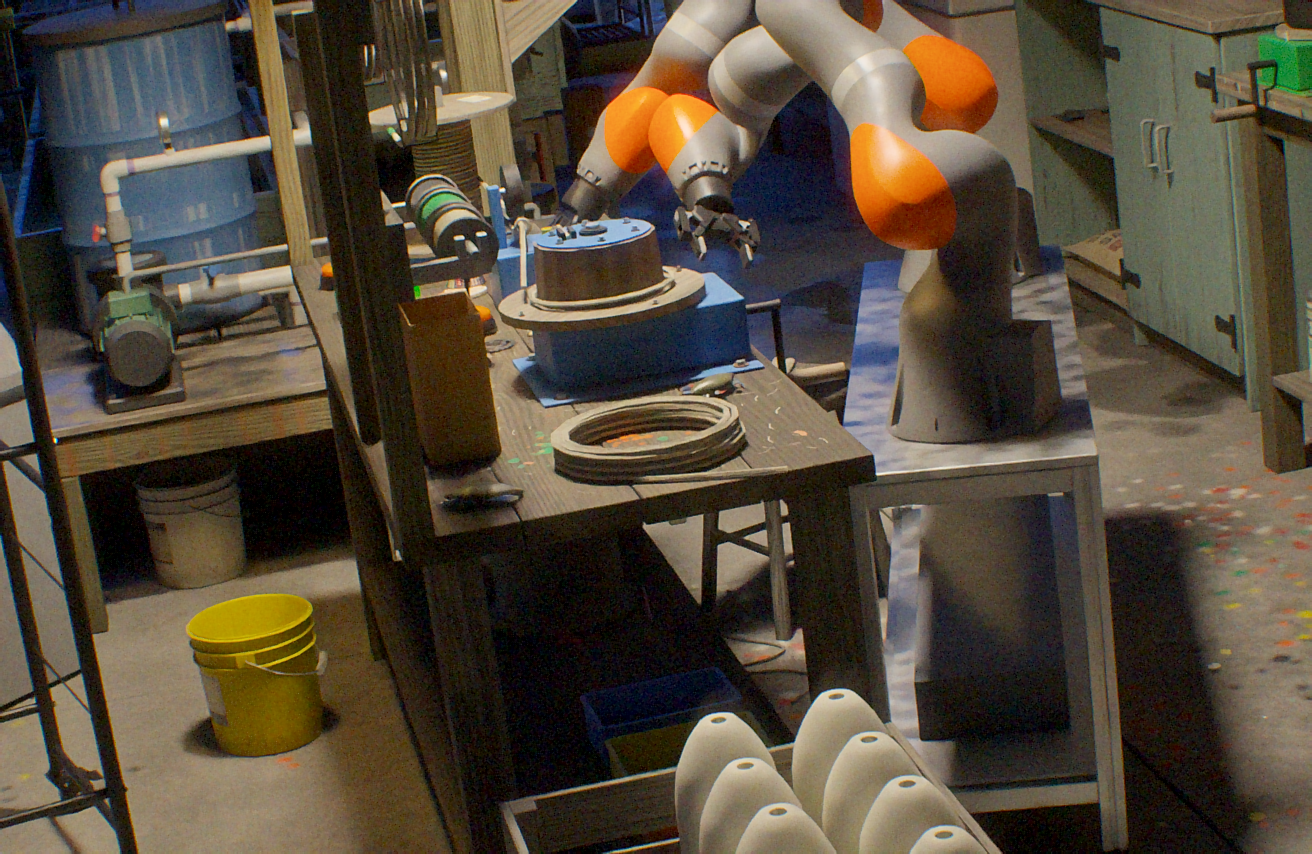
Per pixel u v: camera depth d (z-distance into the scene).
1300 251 5.963
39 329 6.454
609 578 4.693
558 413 3.783
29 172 7.749
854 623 3.493
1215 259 6.026
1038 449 3.816
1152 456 5.821
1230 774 4.184
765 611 5.204
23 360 3.978
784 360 4.024
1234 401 6.137
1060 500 5.149
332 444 6.233
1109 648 3.843
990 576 4.496
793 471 3.380
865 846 2.854
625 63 12.562
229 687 4.768
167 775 4.772
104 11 6.182
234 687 4.764
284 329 6.081
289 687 4.787
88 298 6.190
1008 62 7.307
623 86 12.069
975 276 3.887
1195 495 5.528
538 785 4.019
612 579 4.706
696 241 4.229
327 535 6.059
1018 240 4.812
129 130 6.010
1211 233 6.021
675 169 4.348
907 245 3.861
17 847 4.530
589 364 3.863
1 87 12.074
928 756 4.055
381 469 3.625
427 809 4.482
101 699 4.135
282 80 4.948
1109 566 5.187
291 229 5.022
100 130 6.015
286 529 6.145
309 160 6.673
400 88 3.464
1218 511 5.410
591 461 3.433
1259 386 5.597
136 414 5.498
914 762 3.140
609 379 3.875
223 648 4.741
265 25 4.916
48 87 6.060
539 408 3.822
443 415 3.590
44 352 6.194
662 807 3.214
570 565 4.641
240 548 5.857
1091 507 3.792
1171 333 6.391
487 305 4.506
